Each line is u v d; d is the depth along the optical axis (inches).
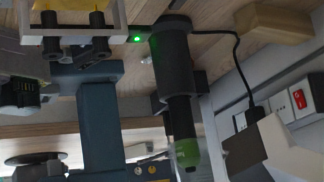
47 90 33.64
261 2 29.20
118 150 33.70
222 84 43.32
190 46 34.44
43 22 20.17
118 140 33.93
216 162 44.88
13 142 43.92
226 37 33.87
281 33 30.24
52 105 44.76
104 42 20.72
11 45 26.92
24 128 43.04
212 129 45.33
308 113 30.06
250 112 34.12
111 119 34.24
